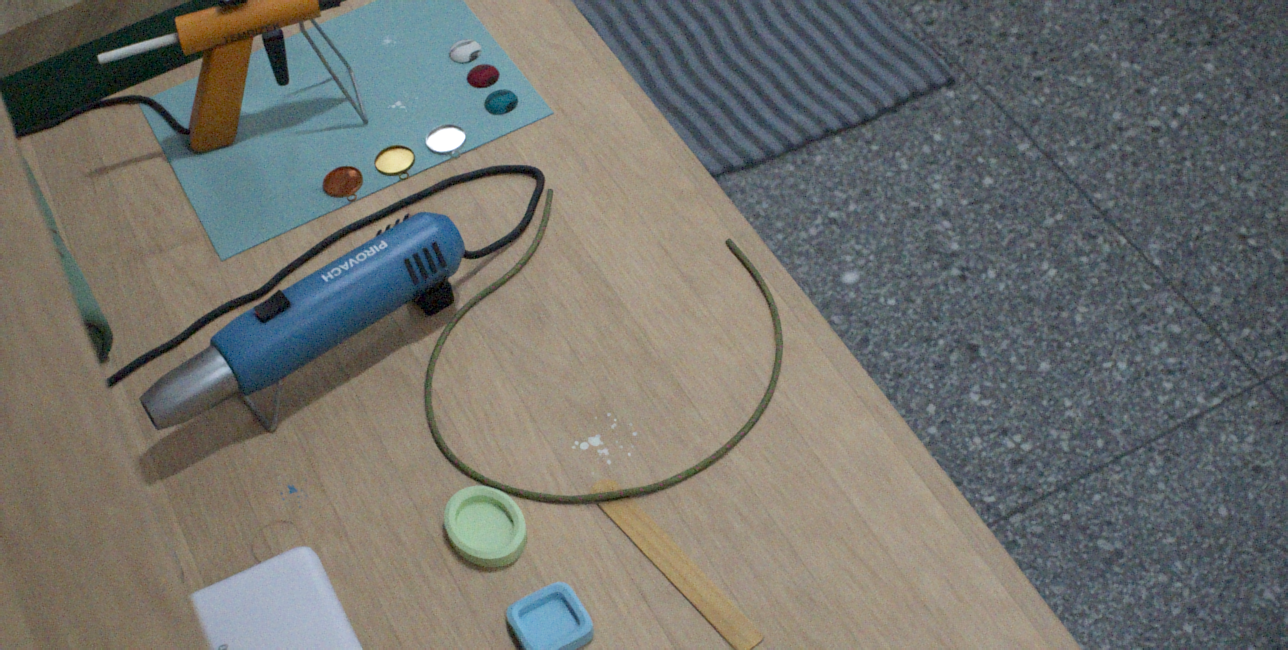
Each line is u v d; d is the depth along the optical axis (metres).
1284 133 2.511
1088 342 2.295
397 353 1.196
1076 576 2.071
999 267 2.391
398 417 1.160
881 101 2.602
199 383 1.120
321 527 1.109
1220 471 2.147
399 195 1.293
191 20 1.265
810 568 1.060
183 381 1.118
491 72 1.360
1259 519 2.097
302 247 1.267
